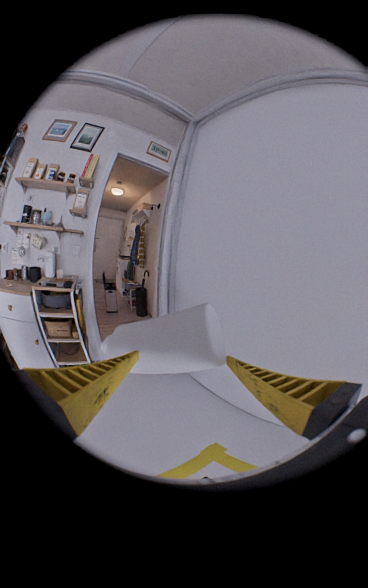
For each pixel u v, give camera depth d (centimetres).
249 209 20.7
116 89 10.6
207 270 25.6
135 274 262.8
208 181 27.5
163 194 182.3
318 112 11.1
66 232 58.3
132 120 72.4
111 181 186.2
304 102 12.3
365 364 6.2
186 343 10.7
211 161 27.6
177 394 19.9
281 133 16.7
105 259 352.0
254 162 20.4
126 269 264.2
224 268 23.1
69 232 57.3
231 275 22.1
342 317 10.8
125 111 58.3
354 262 10.7
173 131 99.2
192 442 7.3
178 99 60.2
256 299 18.9
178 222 32.0
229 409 16.8
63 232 56.1
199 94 56.9
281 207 17.3
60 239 54.4
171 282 31.4
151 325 13.9
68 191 52.1
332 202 12.6
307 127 13.4
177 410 15.1
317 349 11.9
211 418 14.1
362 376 5.6
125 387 16.7
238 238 21.7
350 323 9.8
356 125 7.0
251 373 7.6
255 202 20.1
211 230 25.7
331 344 10.9
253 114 20.4
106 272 355.0
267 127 18.4
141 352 10.6
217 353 10.2
